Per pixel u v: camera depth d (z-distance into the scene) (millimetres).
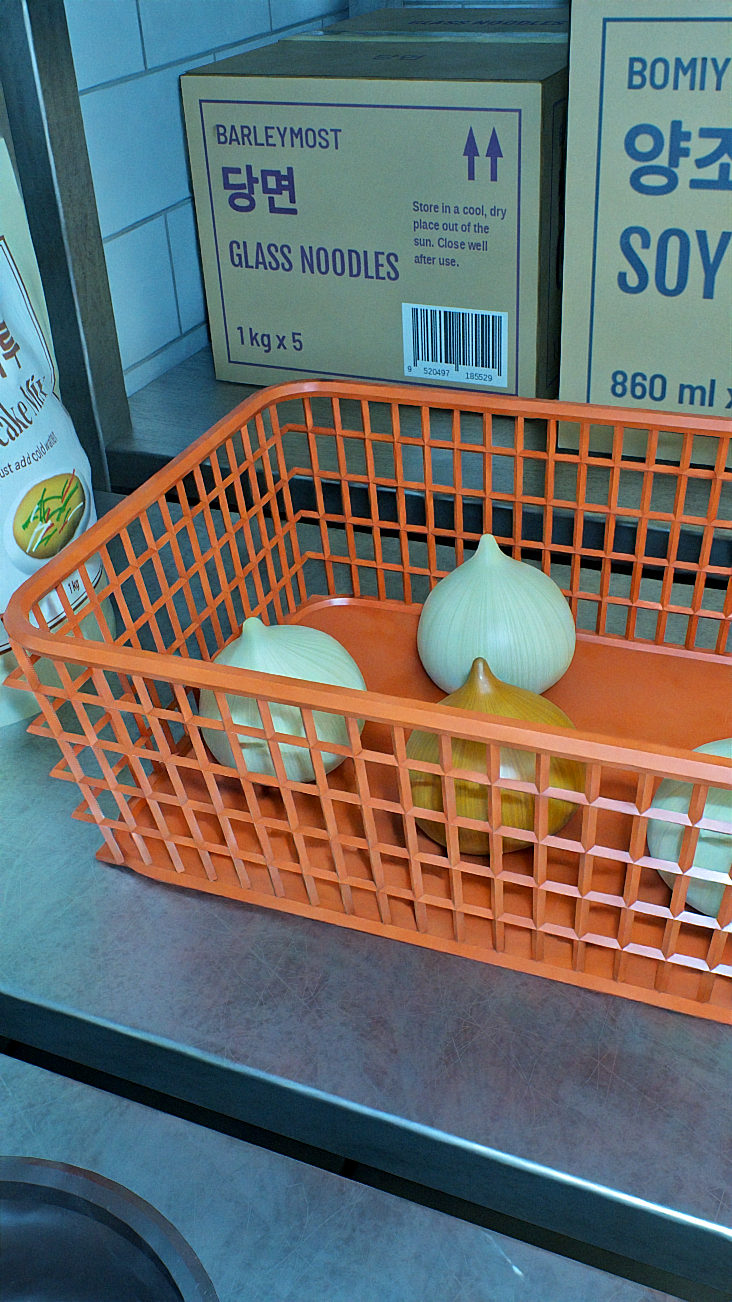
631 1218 393
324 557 688
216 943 489
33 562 594
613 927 480
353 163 855
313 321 929
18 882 523
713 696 601
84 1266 326
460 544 655
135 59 933
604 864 509
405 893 468
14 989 474
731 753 461
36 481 595
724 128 713
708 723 584
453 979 467
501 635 565
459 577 584
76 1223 318
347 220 877
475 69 824
